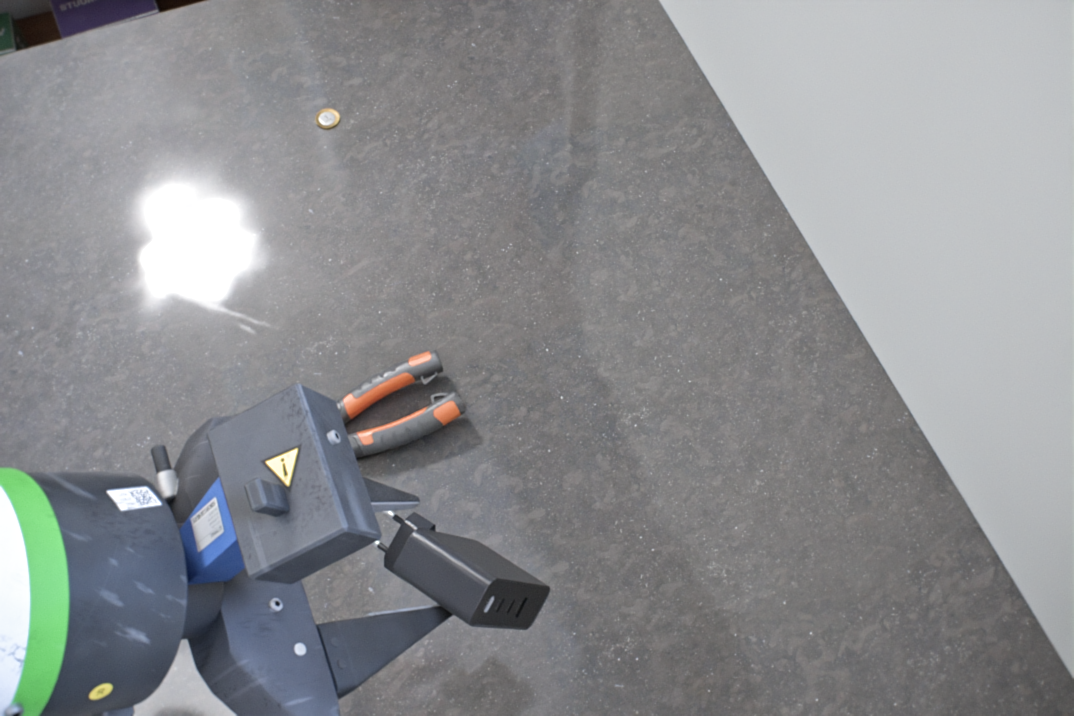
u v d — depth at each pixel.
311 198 0.985
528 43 1.076
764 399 0.900
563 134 1.024
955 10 0.672
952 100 0.705
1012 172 0.673
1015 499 0.792
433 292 0.942
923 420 0.881
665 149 1.018
